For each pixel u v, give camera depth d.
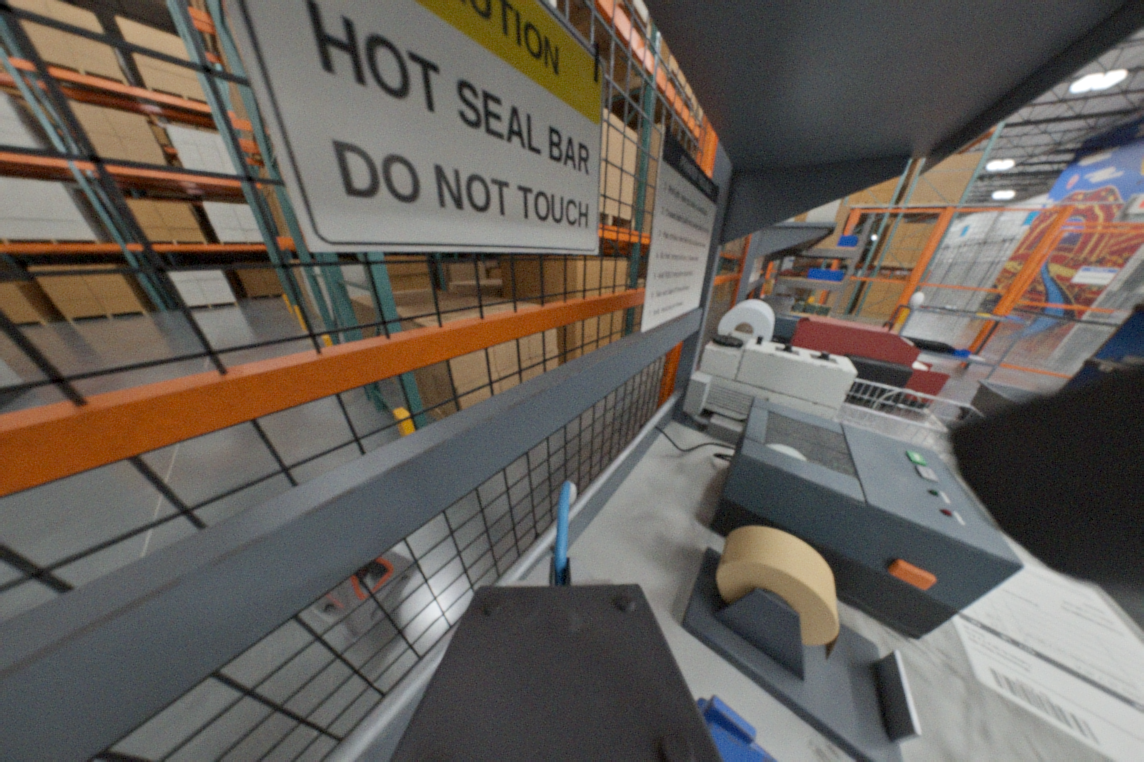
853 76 0.213
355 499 0.117
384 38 0.080
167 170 0.117
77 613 0.068
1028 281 3.329
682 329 0.491
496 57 0.109
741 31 0.179
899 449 0.367
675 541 0.417
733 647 0.278
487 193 0.126
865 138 0.314
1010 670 0.268
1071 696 0.248
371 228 0.094
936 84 0.210
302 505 0.105
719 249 0.547
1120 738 0.222
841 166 0.393
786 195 0.447
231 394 0.149
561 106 0.143
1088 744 0.220
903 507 0.274
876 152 0.349
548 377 0.230
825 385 0.574
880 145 0.328
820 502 0.312
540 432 0.222
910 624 0.288
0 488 0.099
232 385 0.148
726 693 0.259
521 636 0.068
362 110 0.082
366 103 0.082
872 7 0.152
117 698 0.072
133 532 0.137
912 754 0.220
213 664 0.089
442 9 0.089
